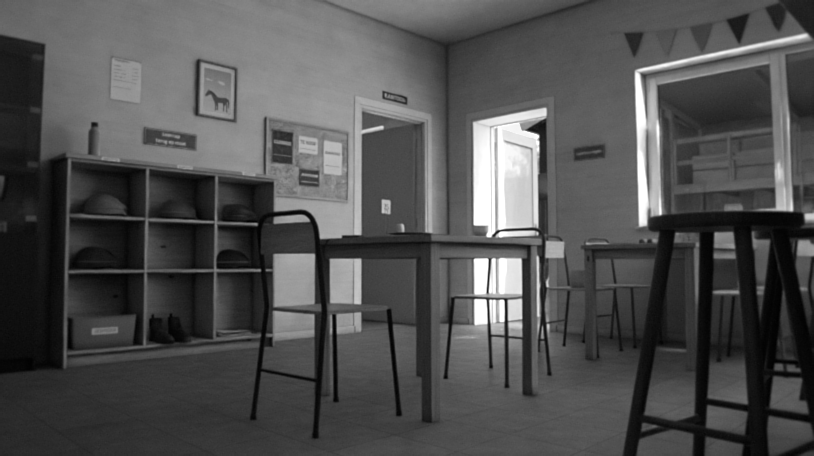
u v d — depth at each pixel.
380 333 5.644
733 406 1.481
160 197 4.447
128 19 4.327
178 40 4.589
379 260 6.786
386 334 5.565
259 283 4.878
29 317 3.553
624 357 4.148
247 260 4.669
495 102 6.276
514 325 6.323
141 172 4.142
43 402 2.778
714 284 4.731
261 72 5.092
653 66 5.132
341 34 5.712
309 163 5.387
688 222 1.288
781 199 4.571
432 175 6.515
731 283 4.643
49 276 3.910
